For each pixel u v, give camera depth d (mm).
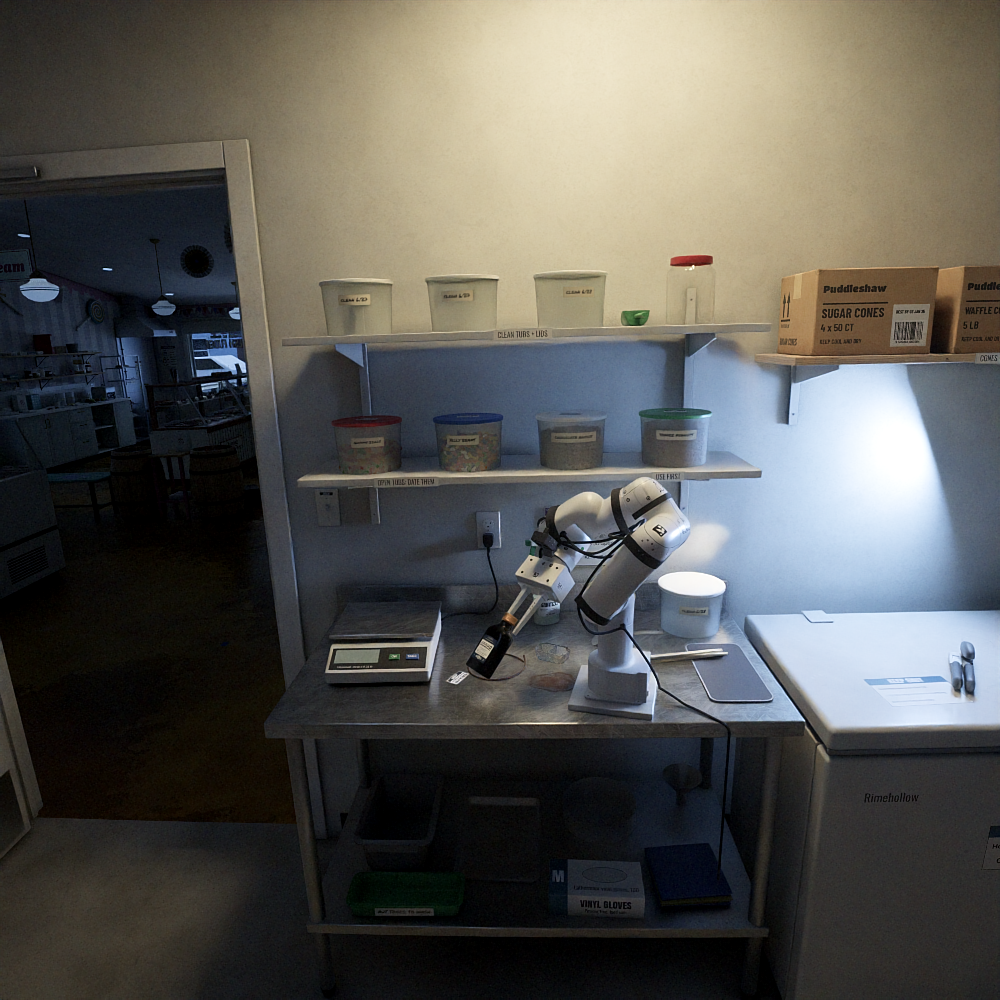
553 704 1497
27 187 1777
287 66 1678
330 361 1864
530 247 1766
